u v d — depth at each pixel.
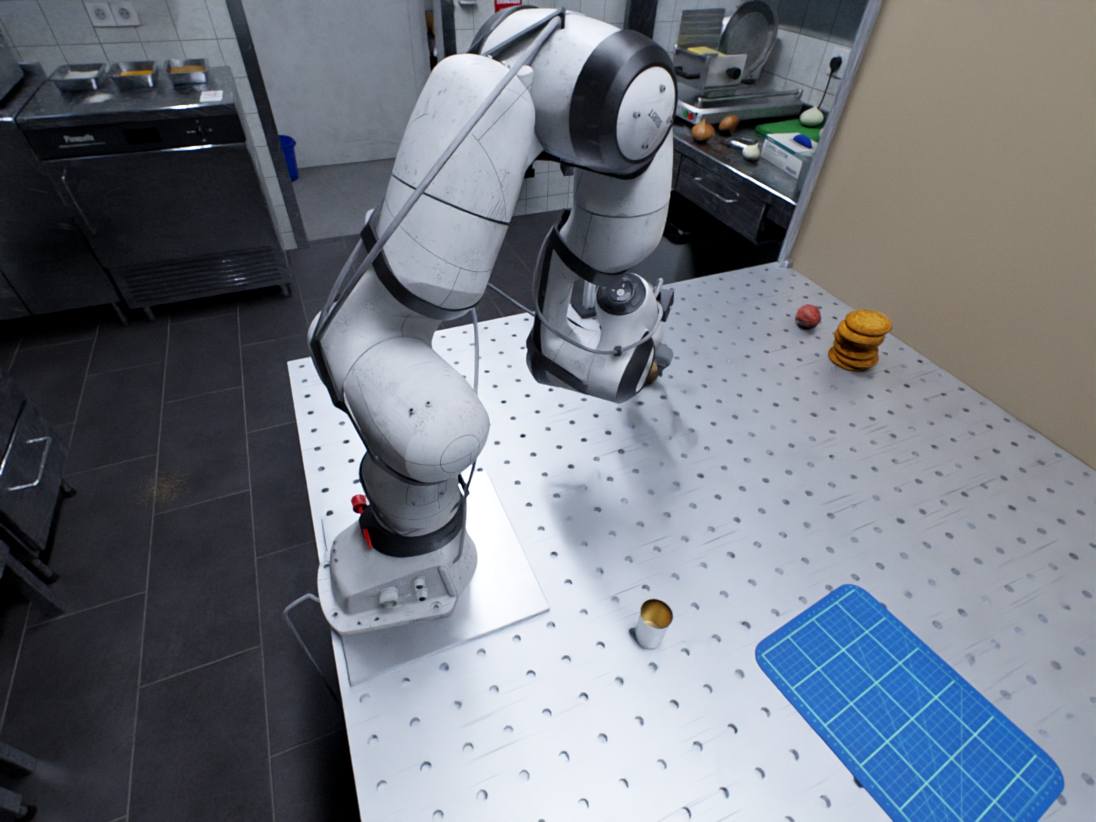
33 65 2.280
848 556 0.846
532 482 0.934
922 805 0.612
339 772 1.314
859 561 0.840
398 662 0.701
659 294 0.934
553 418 1.049
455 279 0.482
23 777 1.289
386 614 0.737
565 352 0.797
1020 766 0.643
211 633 1.547
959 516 0.908
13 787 1.274
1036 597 0.805
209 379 2.331
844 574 0.823
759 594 0.795
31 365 2.363
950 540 0.873
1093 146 0.885
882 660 0.729
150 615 1.580
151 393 2.257
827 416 1.075
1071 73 0.887
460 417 0.491
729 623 0.762
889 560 0.843
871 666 0.723
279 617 1.587
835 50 2.004
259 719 1.392
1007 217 1.017
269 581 1.667
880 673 0.716
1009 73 0.960
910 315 1.234
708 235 2.267
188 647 1.517
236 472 1.970
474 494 0.899
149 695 1.426
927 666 0.725
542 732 0.656
